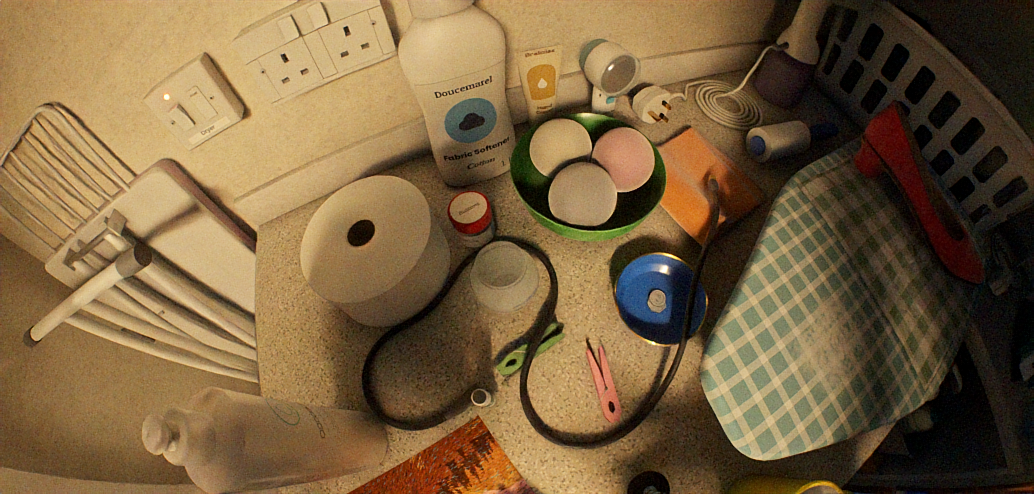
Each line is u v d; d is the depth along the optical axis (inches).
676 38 17.87
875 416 6.82
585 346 12.63
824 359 8.16
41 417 5.57
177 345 13.17
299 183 15.83
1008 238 11.71
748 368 8.44
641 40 17.28
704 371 8.76
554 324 12.76
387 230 12.27
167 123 9.23
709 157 16.45
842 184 11.52
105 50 5.95
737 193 15.21
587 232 12.28
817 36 21.36
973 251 7.67
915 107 12.77
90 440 8.45
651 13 15.82
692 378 11.60
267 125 12.88
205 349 15.18
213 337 20.50
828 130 16.21
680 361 11.13
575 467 10.38
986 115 7.69
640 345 12.47
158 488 11.58
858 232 10.27
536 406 11.61
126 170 9.89
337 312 13.85
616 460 10.38
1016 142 6.08
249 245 16.45
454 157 15.01
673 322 12.65
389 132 16.03
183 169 11.92
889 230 10.16
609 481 10.02
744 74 21.30
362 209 12.87
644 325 12.70
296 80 10.91
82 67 5.59
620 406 11.37
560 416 11.37
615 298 12.57
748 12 17.39
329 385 12.20
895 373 7.33
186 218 12.69
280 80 10.56
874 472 18.47
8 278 5.66
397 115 15.86
